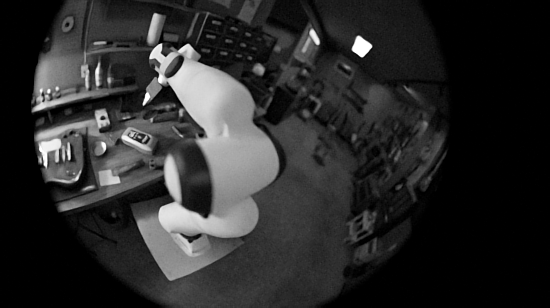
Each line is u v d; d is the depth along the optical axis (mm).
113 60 657
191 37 970
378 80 3633
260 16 1436
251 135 240
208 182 156
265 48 6120
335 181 2516
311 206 1796
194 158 164
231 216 200
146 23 697
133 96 827
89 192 295
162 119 857
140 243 675
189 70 286
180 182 148
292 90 3278
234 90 220
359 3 1034
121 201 481
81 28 340
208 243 534
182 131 879
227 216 199
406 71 1347
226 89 217
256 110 1637
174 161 160
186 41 1010
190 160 160
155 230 474
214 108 209
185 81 277
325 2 1647
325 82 5005
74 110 492
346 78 4485
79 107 517
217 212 191
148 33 689
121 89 710
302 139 3429
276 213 1548
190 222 279
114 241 506
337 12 1713
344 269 772
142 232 426
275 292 596
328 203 1933
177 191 151
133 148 609
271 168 225
